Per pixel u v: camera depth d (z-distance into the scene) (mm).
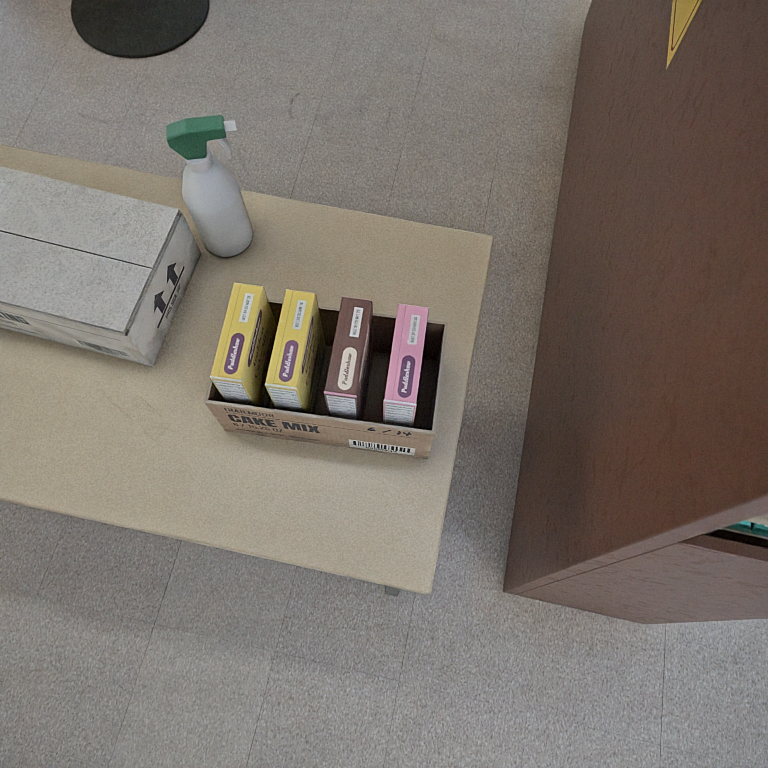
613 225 1243
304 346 839
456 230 1129
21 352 1047
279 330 846
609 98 1552
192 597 1639
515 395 1830
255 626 1614
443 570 1662
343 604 1632
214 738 1528
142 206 1000
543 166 2110
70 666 1584
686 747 1524
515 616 1623
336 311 931
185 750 1520
